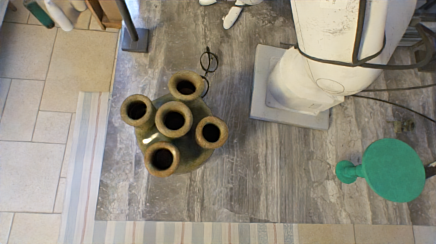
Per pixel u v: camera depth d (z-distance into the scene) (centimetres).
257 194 47.7
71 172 111.8
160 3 56.2
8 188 108.0
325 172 50.3
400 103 56.2
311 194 48.8
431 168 50.8
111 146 47.1
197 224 112.0
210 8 57.2
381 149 36.1
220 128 32.4
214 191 47.0
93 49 128.4
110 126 48.1
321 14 18.8
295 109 50.5
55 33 128.4
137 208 44.9
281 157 50.1
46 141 114.6
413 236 121.5
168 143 29.9
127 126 48.4
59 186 110.4
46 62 124.0
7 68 121.2
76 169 112.3
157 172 29.4
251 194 47.6
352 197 49.5
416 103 56.6
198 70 53.0
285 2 59.9
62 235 105.2
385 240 119.4
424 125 55.4
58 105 119.3
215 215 46.0
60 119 117.7
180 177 47.0
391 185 34.7
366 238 118.7
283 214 47.3
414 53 59.8
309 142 51.5
